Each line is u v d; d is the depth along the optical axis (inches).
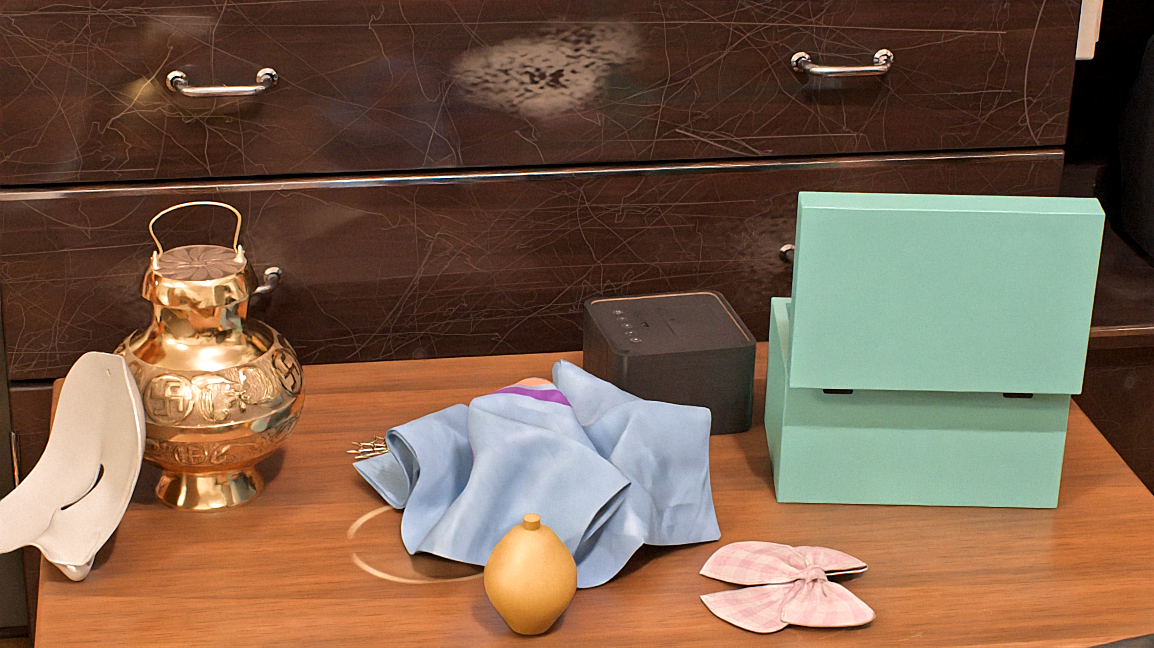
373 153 67.65
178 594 54.87
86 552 55.48
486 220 69.12
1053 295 56.04
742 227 70.64
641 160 69.21
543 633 53.65
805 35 68.43
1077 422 64.35
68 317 68.13
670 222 70.16
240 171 67.19
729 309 64.44
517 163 68.55
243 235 68.01
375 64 66.56
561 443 55.70
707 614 54.59
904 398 58.41
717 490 60.23
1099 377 74.10
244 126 66.66
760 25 68.06
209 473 57.50
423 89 67.11
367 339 70.05
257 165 67.20
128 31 64.95
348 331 69.84
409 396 64.90
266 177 67.75
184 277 56.38
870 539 58.05
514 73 67.36
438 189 68.46
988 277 55.83
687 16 67.57
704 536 57.43
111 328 68.50
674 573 56.29
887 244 55.46
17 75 64.93
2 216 66.53
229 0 65.08
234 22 65.36
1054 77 70.35
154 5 64.78
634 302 64.84
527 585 52.28
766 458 61.94
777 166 69.95
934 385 57.15
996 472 59.26
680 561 56.83
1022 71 70.09
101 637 53.07
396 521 58.34
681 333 62.99
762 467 61.46
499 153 68.32
